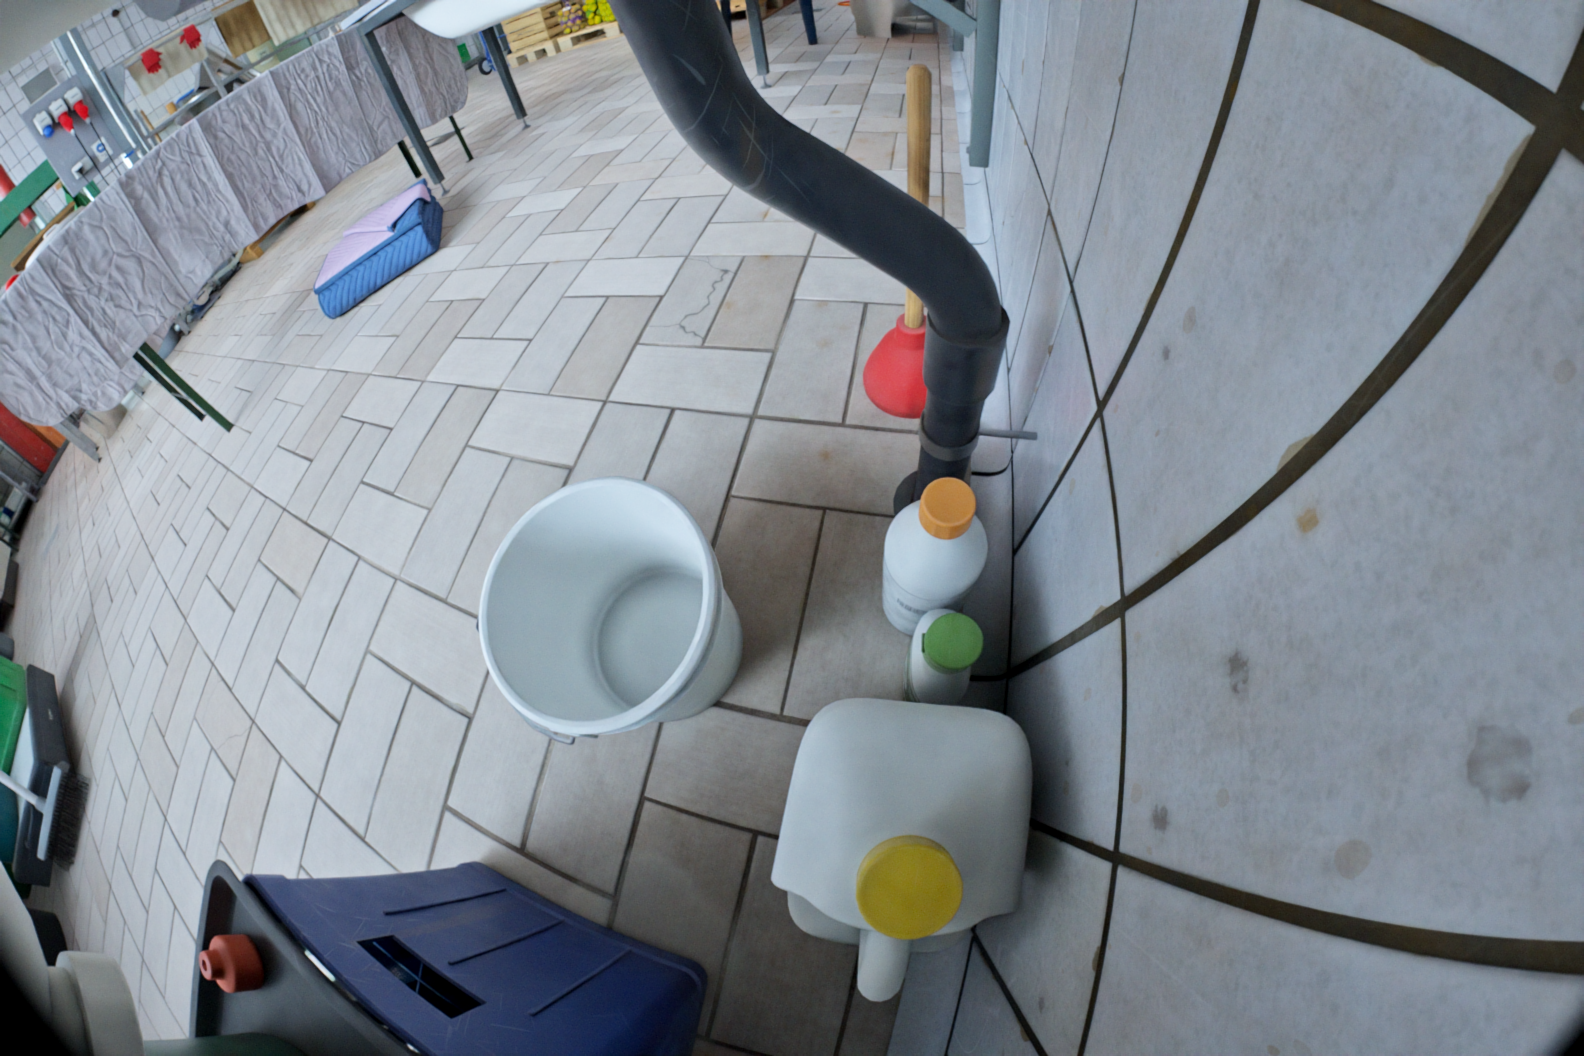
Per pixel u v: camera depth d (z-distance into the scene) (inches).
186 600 20.99
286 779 14.10
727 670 17.48
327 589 22.12
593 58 112.66
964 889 6.52
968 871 6.75
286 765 14.64
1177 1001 2.44
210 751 13.78
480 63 146.56
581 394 29.94
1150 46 7.25
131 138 37.77
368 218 46.56
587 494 17.02
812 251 36.42
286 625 20.37
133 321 20.73
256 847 10.86
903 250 11.32
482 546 23.70
